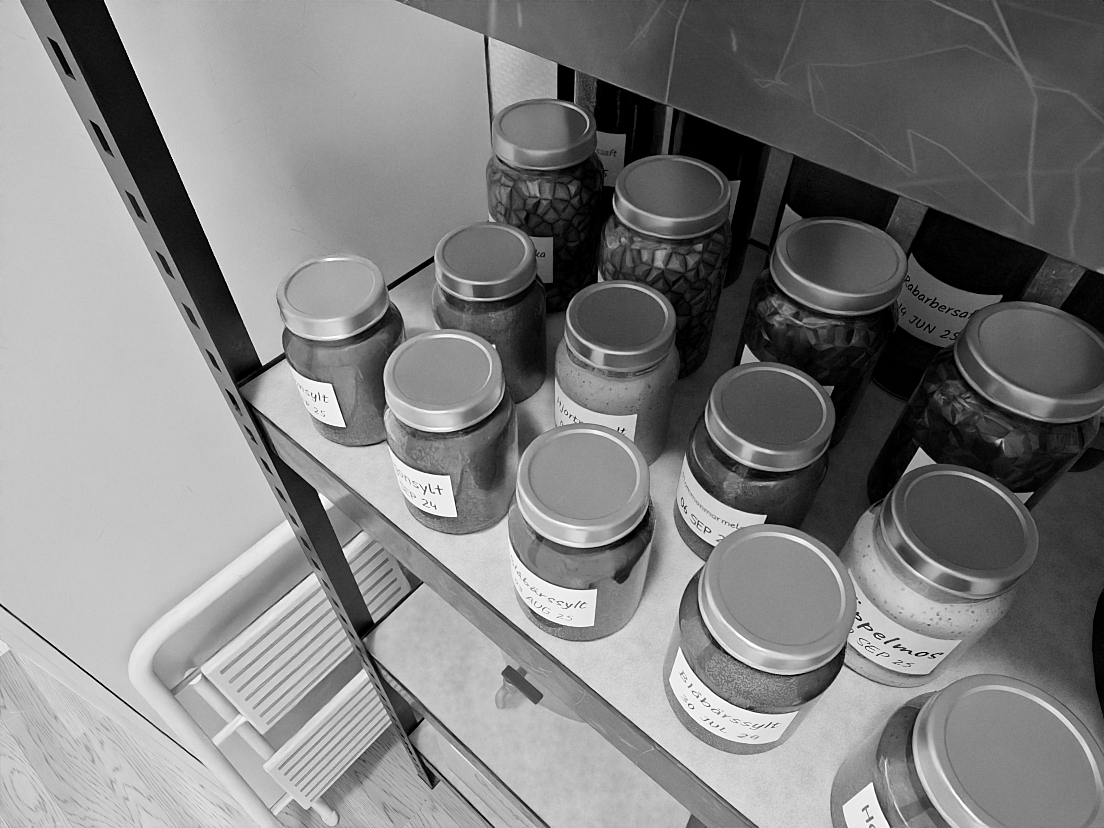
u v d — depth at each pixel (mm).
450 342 397
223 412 687
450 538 442
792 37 115
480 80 724
